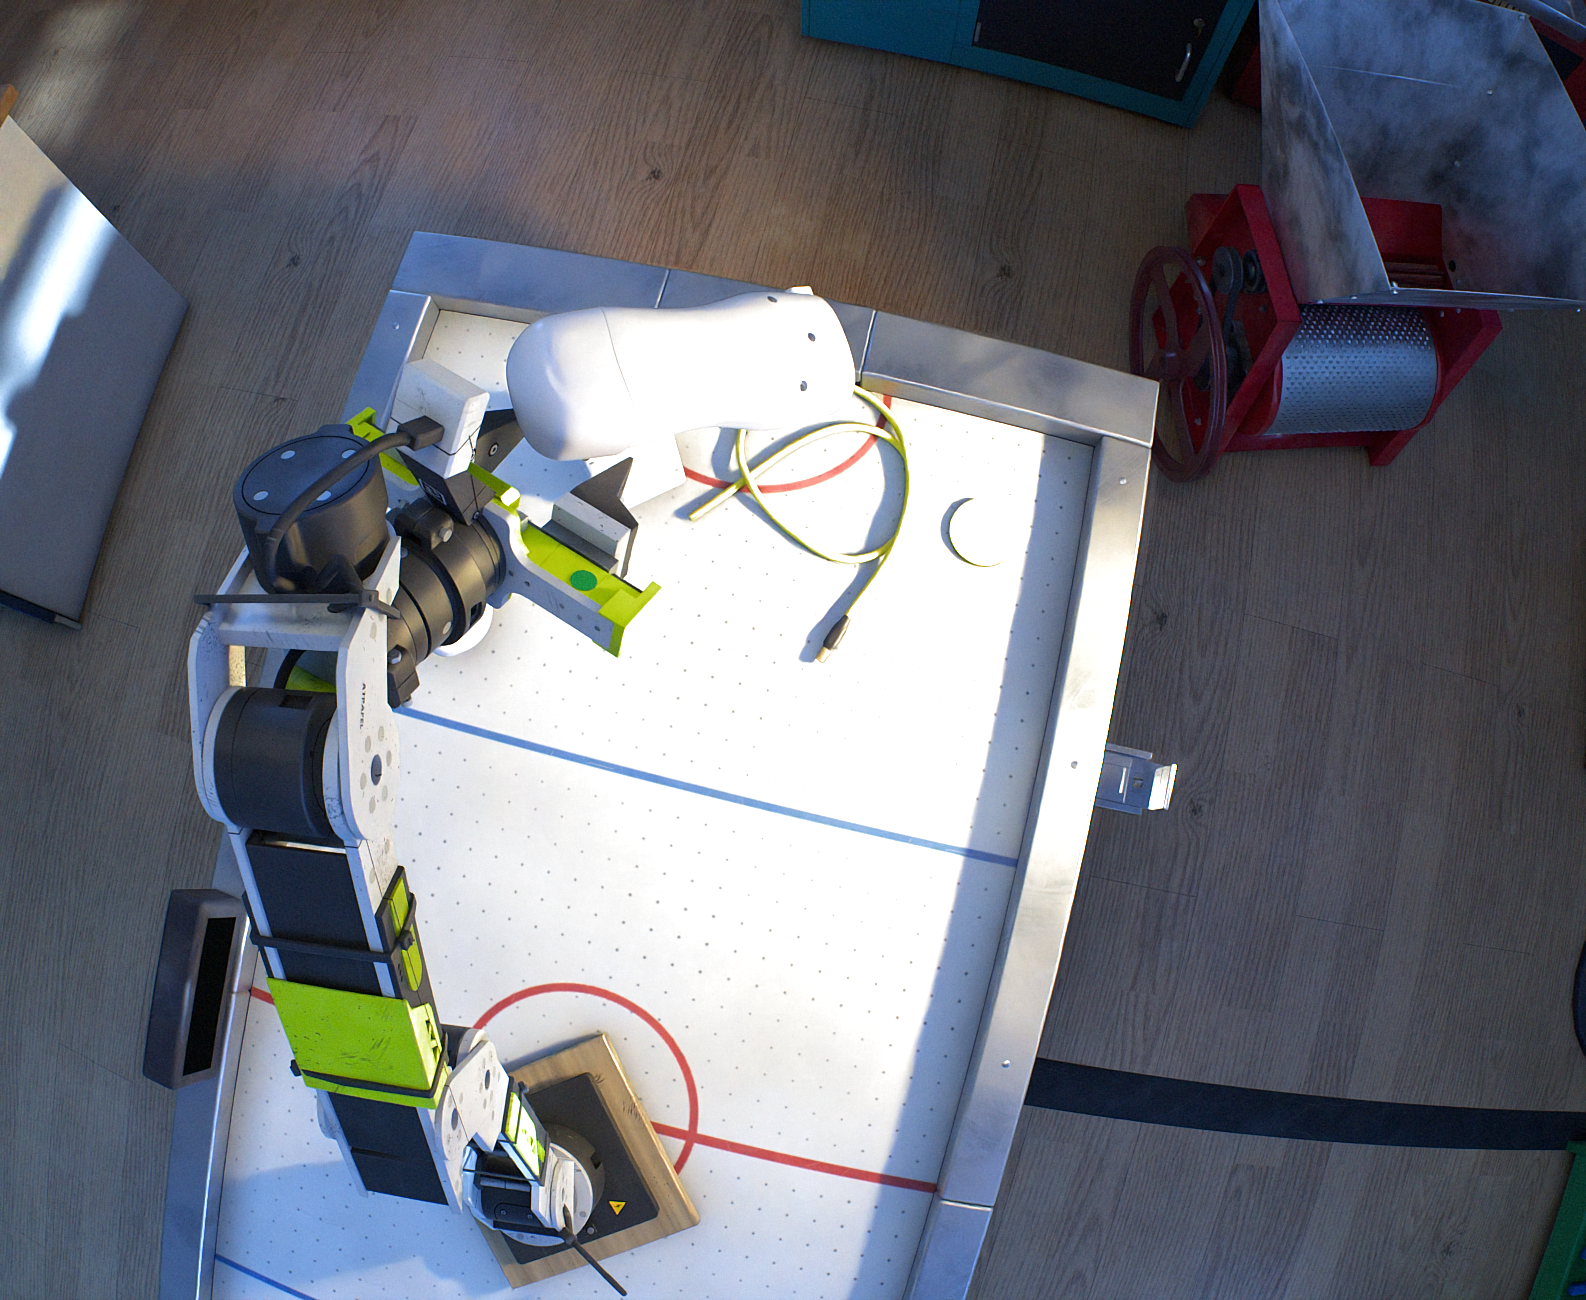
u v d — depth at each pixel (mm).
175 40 2078
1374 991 1643
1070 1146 1610
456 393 415
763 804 967
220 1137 889
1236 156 1954
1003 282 1894
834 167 1945
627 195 1939
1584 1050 1587
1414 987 1641
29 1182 1583
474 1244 889
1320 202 1186
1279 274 1396
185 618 1796
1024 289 1891
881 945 942
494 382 1048
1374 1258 1541
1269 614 1773
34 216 1380
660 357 559
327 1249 885
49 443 1598
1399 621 1767
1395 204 1429
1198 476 1596
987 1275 1569
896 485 1021
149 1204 1585
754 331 597
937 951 941
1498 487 1815
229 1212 890
